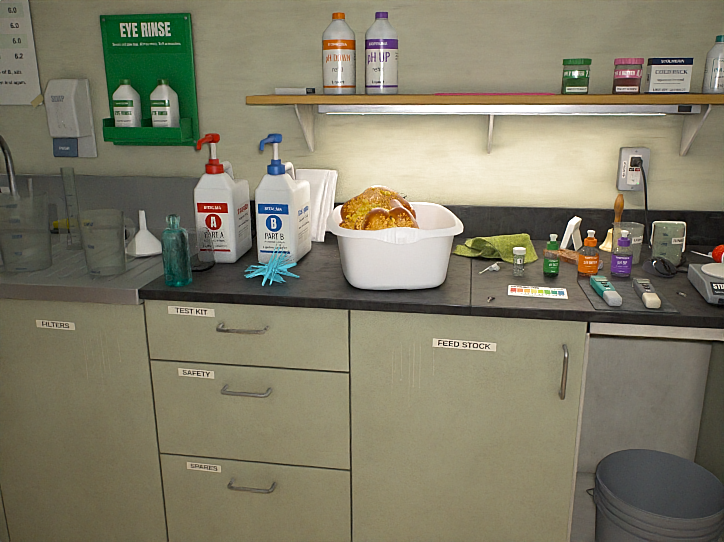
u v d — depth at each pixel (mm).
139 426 1649
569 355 1413
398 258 1454
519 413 1469
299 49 1958
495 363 1446
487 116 1922
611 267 1604
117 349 1597
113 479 1708
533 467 1500
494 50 1869
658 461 1783
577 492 2046
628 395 2056
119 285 1550
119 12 2017
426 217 1755
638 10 1782
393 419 1526
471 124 1936
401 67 1924
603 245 1859
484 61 1882
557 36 1832
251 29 1965
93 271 1627
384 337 1473
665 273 1582
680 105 1624
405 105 1733
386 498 1587
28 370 1658
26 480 1757
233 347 1543
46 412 1685
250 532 1682
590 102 1644
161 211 2151
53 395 1666
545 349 1418
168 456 1659
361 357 1496
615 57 1823
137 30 2007
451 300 1431
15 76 2122
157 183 2126
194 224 2144
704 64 1791
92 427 1674
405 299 1439
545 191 1953
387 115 1969
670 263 1604
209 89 2036
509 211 1966
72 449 1703
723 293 1381
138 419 1644
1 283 1577
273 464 1615
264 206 1671
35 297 1572
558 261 1589
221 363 1571
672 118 1841
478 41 1870
